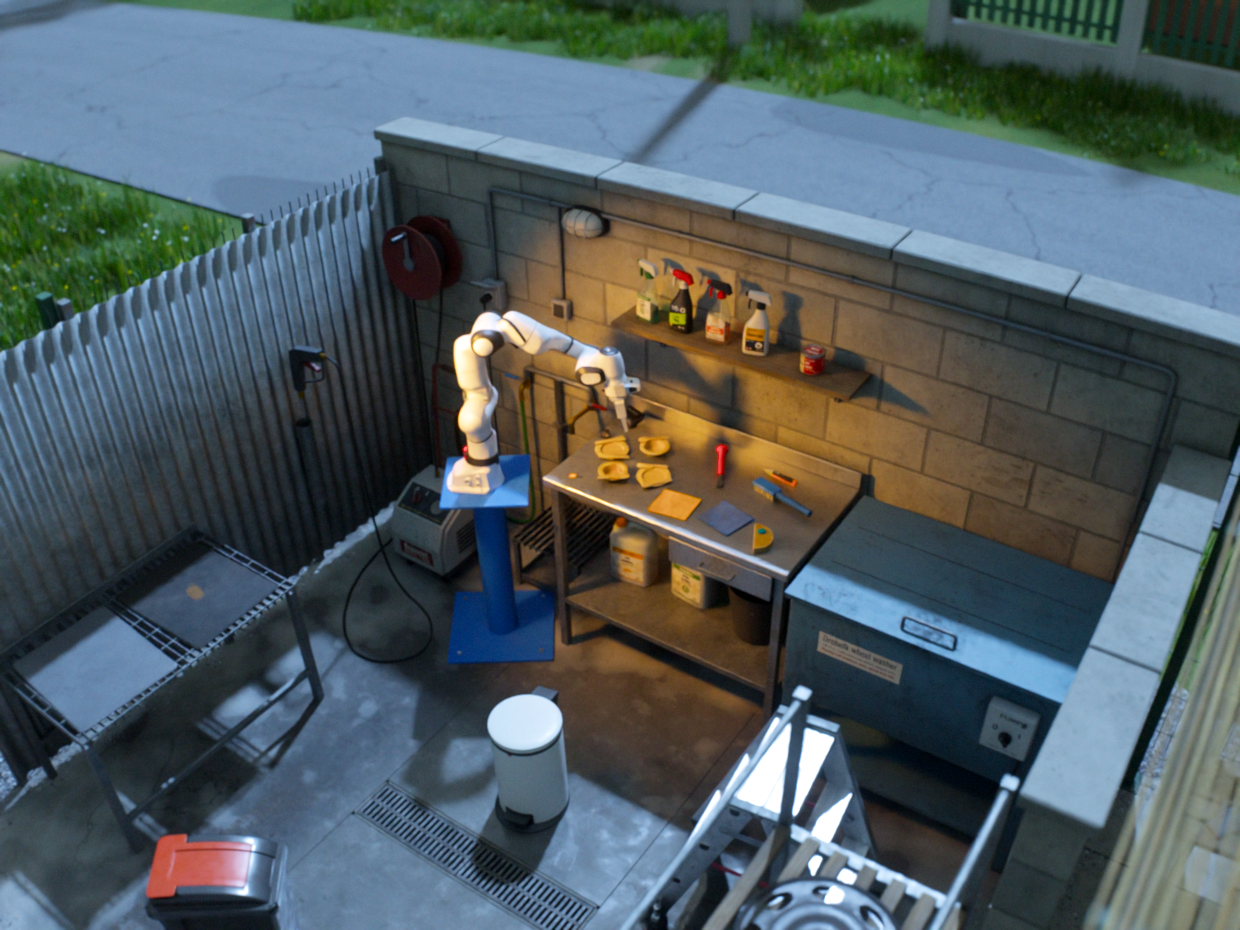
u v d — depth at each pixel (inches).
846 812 138.50
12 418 140.64
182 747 168.31
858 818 138.05
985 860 88.57
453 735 171.12
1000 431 147.25
